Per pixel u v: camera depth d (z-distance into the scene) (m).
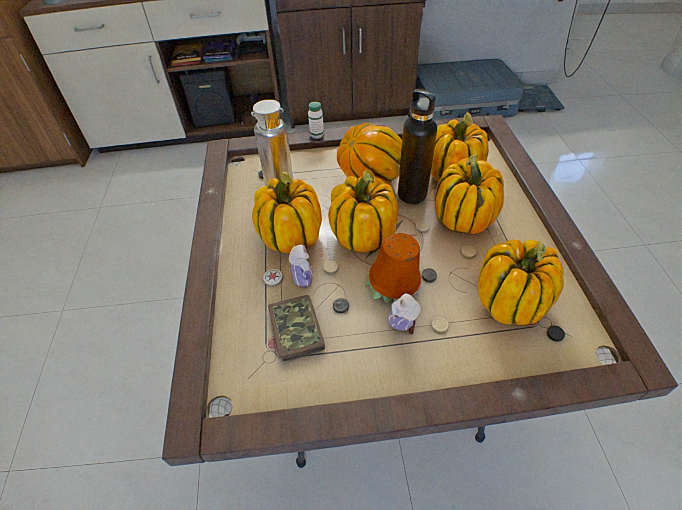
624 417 1.309
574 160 2.175
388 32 2.076
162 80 2.032
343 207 0.850
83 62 1.917
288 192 0.903
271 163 0.996
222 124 2.325
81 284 1.729
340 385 0.745
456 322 0.822
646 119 2.421
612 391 0.698
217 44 2.118
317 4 1.943
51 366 1.484
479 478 1.213
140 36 1.870
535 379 0.718
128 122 2.168
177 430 0.679
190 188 2.111
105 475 1.241
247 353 0.791
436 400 0.700
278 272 0.906
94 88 2.014
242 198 1.078
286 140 0.978
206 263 0.911
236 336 0.816
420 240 0.965
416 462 1.249
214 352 0.794
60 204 2.066
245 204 1.062
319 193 1.081
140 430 1.331
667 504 1.139
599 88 2.665
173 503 1.190
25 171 2.261
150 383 1.436
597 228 1.853
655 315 1.550
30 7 1.742
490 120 1.244
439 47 2.476
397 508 1.170
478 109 2.361
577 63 2.899
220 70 2.105
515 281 0.716
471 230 0.933
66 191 2.132
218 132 2.301
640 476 1.193
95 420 1.354
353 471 1.238
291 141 1.199
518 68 2.628
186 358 0.764
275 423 0.683
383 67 2.207
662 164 2.141
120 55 1.918
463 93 2.284
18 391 1.422
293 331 0.797
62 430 1.332
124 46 1.891
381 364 0.769
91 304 1.661
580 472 1.210
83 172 2.232
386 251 0.785
